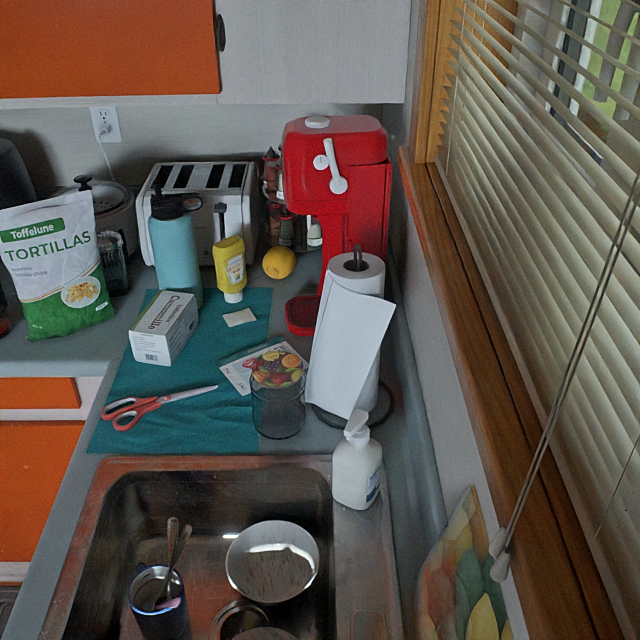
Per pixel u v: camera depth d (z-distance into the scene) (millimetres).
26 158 1687
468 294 694
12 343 1302
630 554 374
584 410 449
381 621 808
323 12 1118
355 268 993
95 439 1083
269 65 1172
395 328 1263
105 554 968
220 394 1176
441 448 896
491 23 670
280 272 1462
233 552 1031
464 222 796
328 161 1084
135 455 1055
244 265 1390
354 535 926
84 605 878
